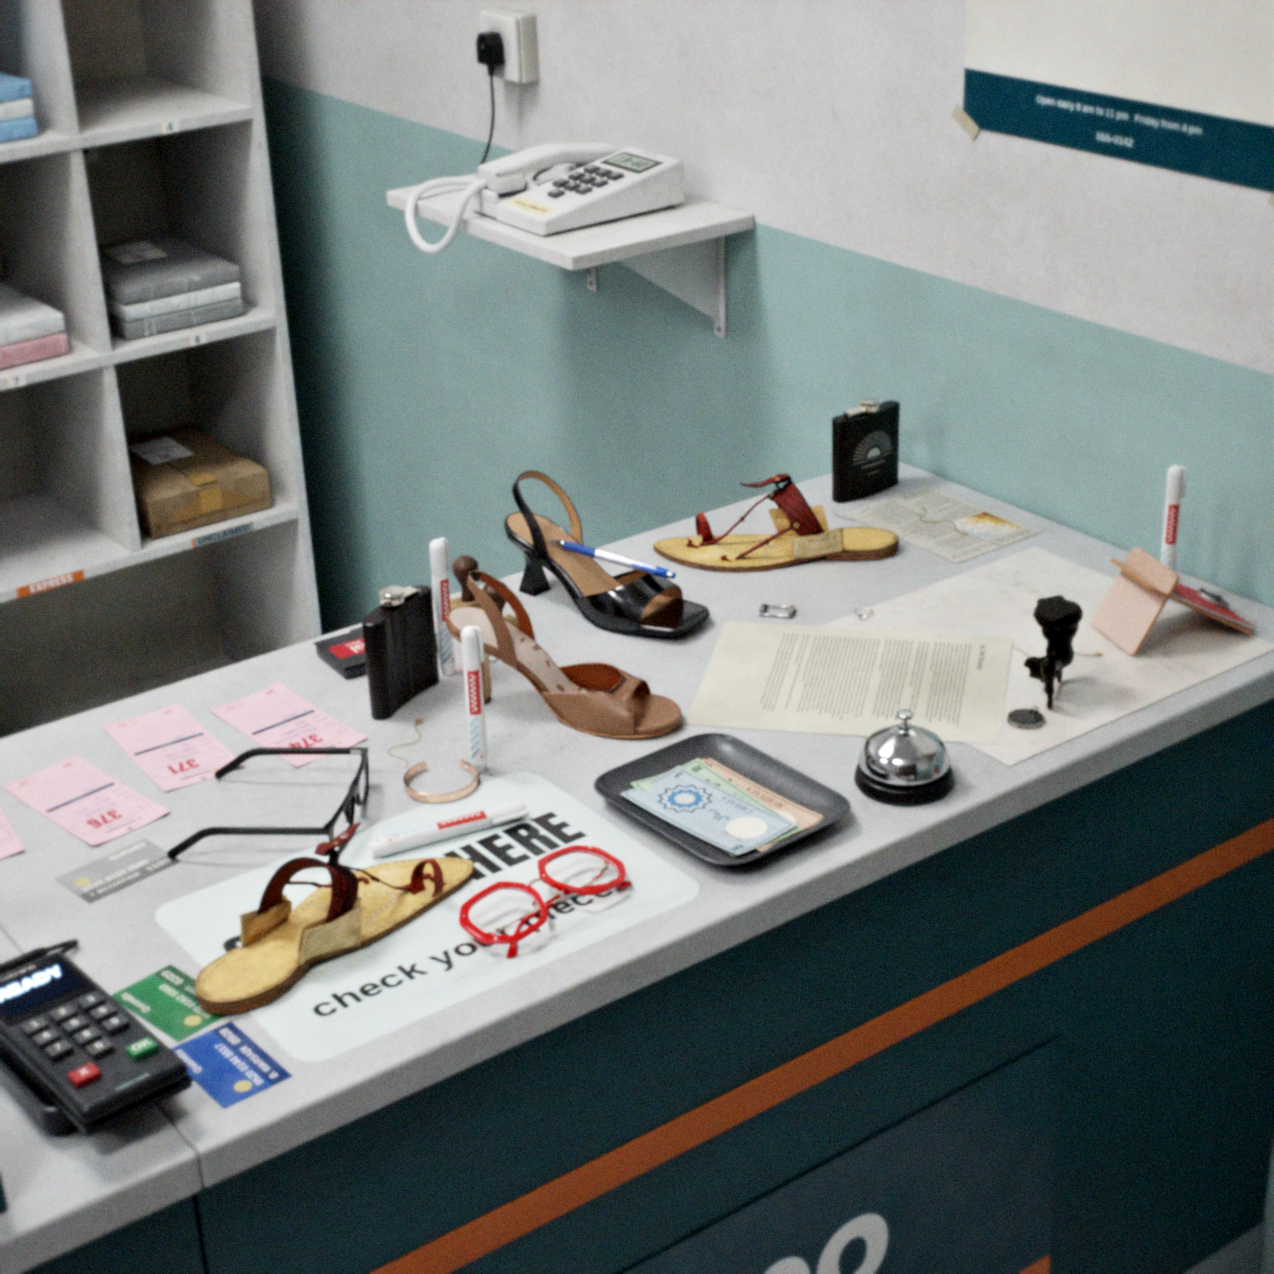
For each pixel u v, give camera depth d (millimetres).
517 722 1931
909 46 2285
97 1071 1399
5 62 3227
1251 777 2044
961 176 2277
